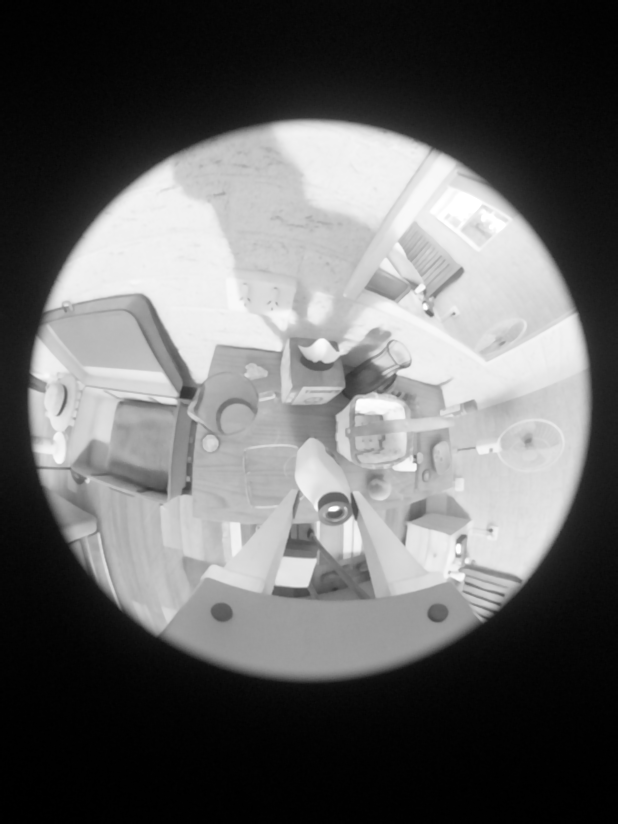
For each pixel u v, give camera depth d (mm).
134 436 462
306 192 119
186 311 305
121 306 188
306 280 261
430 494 485
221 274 234
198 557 768
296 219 156
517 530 472
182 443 521
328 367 349
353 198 123
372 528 90
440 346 403
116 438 413
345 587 952
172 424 532
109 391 414
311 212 146
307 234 179
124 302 194
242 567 55
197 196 98
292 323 371
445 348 408
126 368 384
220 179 86
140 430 476
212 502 315
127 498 717
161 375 456
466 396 775
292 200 129
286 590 846
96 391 411
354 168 83
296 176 97
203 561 769
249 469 363
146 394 455
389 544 72
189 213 118
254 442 384
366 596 373
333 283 265
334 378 347
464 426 1177
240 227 159
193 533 822
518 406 712
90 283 135
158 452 489
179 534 784
